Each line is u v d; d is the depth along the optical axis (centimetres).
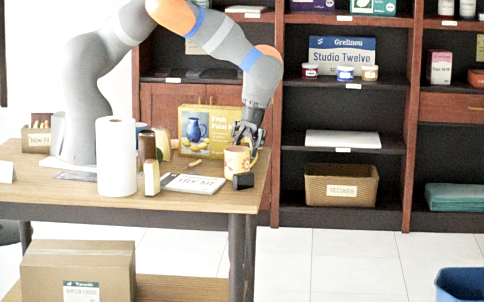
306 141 453.4
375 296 379.4
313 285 390.5
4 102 417.1
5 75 413.8
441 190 467.3
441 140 477.1
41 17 478.4
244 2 465.5
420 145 478.8
